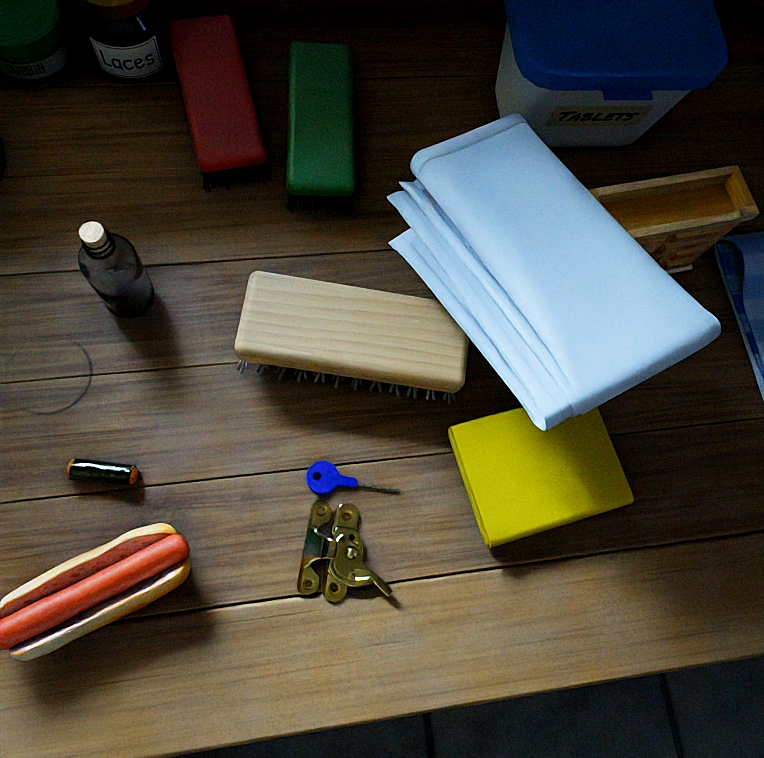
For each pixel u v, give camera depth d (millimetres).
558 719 1299
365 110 601
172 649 447
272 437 499
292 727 441
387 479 499
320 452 499
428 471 504
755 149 637
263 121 585
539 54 494
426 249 498
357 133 592
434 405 521
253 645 453
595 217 456
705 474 528
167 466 484
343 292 490
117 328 512
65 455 478
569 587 489
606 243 447
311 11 621
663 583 498
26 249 524
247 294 483
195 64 547
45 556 456
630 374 406
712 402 548
